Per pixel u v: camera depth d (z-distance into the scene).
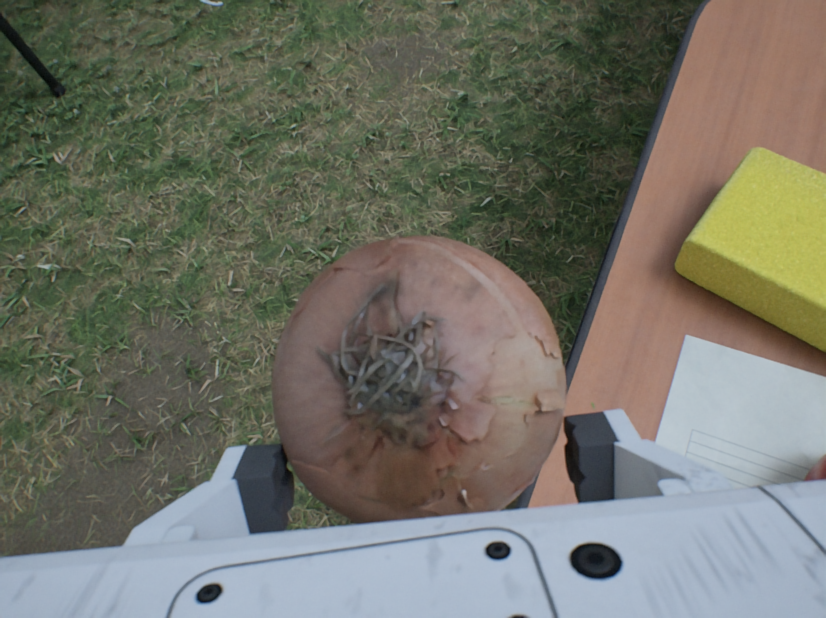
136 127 1.691
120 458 1.296
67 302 1.478
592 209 1.406
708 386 0.466
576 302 1.316
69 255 1.517
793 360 0.467
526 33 1.658
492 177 1.477
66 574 0.114
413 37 1.704
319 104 1.643
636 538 0.107
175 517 0.139
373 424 0.137
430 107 1.591
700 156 0.552
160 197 1.577
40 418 1.358
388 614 0.098
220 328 1.396
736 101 0.572
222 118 1.665
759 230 0.458
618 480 0.152
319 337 0.145
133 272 1.490
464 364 0.137
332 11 1.788
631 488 0.149
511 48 1.642
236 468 0.156
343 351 0.139
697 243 0.461
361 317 0.142
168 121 1.686
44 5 1.967
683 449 0.449
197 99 1.707
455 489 0.140
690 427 0.455
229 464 0.158
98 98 1.758
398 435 0.136
